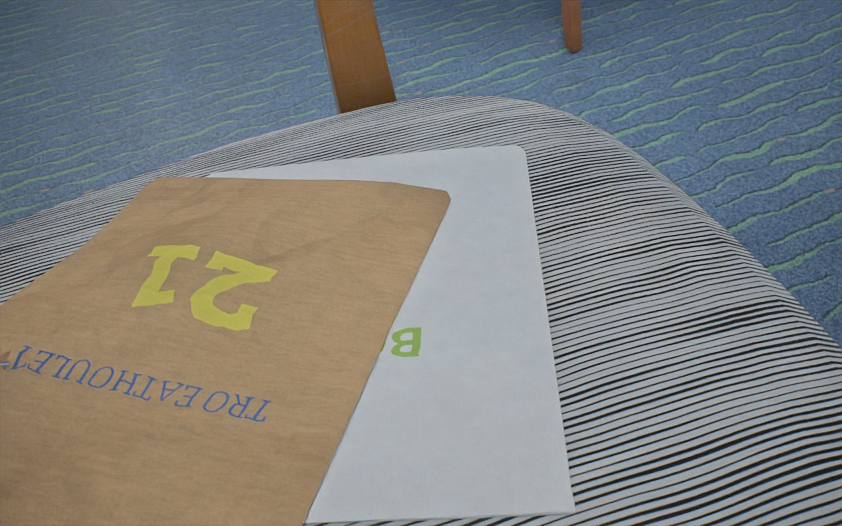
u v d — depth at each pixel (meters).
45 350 0.352
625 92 1.497
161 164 1.470
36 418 0.332
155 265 0.379
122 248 0.407
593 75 1.561
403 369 0.336
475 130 0.485
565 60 1.621
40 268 0.421
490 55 1.673
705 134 1.360
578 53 1.639
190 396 0.334
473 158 0.456
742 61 1.542
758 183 1.240
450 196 0.429
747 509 0.275
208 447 0.313
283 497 0.292
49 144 1.574
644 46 1.632
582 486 0.286
